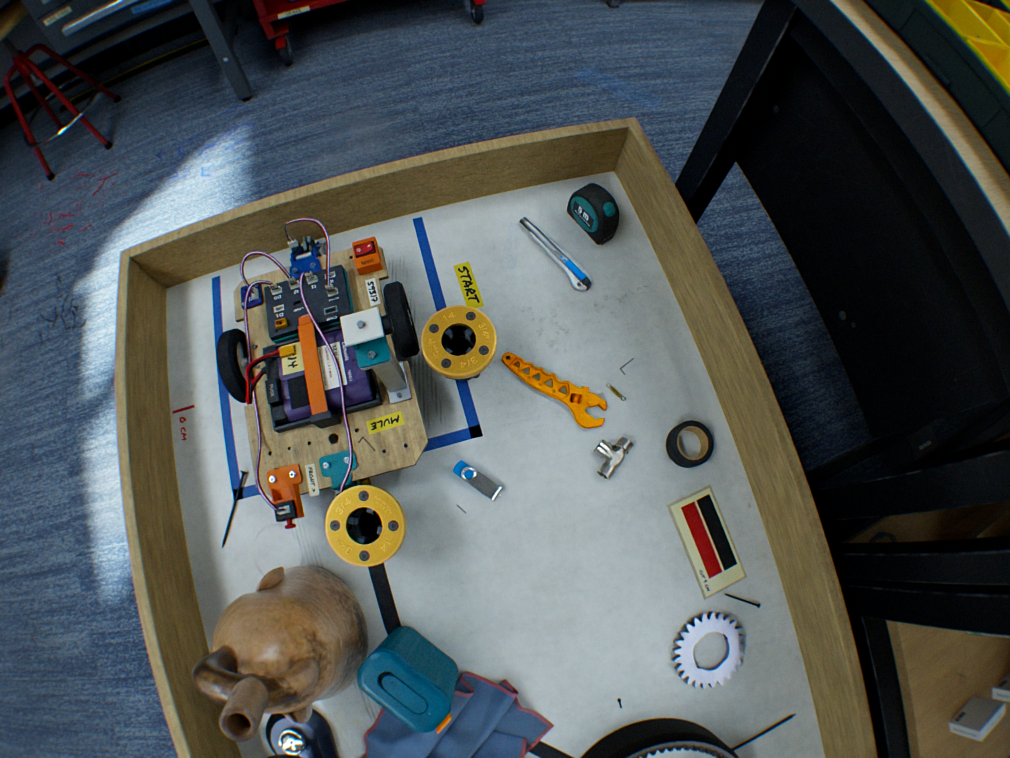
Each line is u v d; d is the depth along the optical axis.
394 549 0.443
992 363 0.342
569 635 0.499
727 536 0.535
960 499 0.359
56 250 1.231
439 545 0.528
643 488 0.554
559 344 0.608
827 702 0.437
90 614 0.901
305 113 1.400
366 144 1.355
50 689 0.815
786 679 0.478
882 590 0.485
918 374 0.443
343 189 0.574
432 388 0.586
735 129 0.587
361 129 1.375
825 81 0.448
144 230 1.252
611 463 0.548
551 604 0.510
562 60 1.504
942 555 0.353
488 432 0.571
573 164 0.662
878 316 0.486
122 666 0.868
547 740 0.458
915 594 0.427
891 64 0.291
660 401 0.588
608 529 0.538
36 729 0.764
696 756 0.449
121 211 1.277
